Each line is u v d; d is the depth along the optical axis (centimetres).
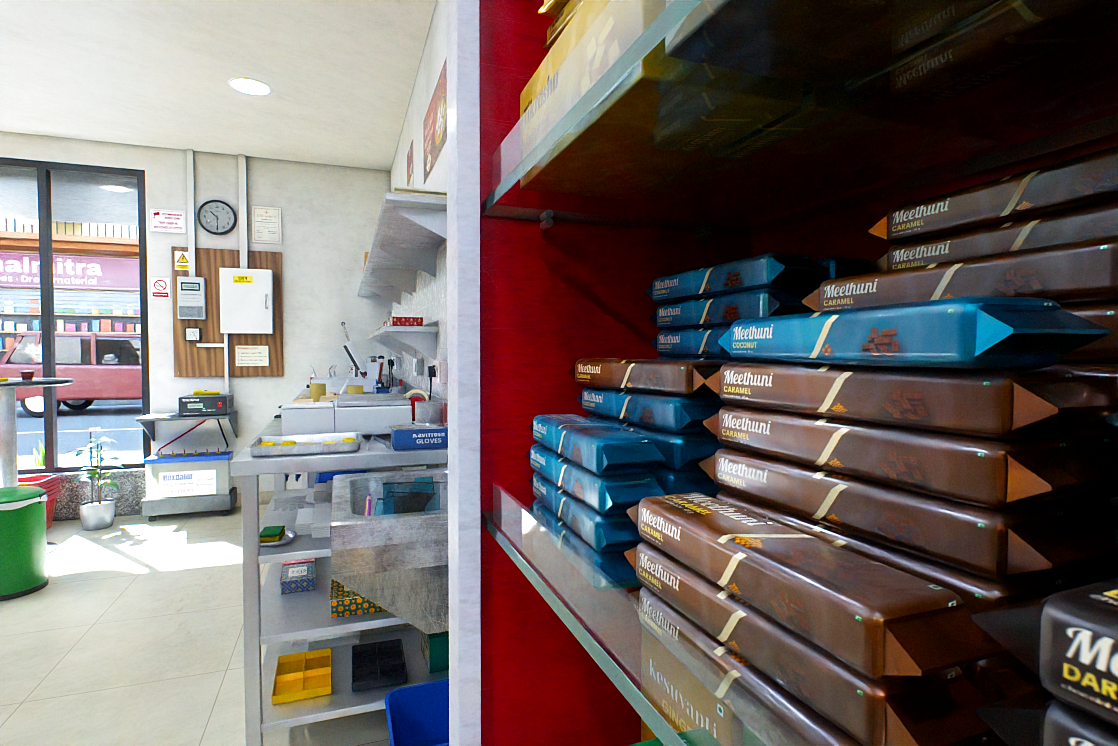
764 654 19.7
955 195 28.9
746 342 27.8
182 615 261.8
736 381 27.8
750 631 20.3
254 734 159.0
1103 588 11.7
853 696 16.4
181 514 424.1
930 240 30.3
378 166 465.0
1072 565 19.9
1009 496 17.0
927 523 19.0
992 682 17.0
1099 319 19.7
